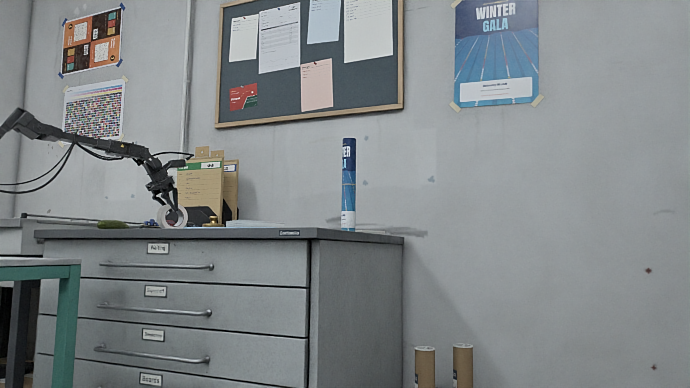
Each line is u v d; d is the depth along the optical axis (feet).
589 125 5.603
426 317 6.090
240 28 7.661
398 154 6.464
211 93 7.799
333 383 4.296
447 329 5.975
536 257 5.671
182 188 7.024
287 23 7.324
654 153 5.321
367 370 5.025
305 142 7.032
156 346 4.642
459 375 5.366
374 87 6.660
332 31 7.006
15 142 9.440
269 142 7.271
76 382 4.991
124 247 4.934
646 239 5.263
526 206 5.774
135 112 8.401
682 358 5.025
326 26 7.054
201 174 6.917
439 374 5.954
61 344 4.412
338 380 4.391
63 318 4.437
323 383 4.123
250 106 7.424
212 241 4.520
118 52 8.713
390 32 6.654
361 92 6.728
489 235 5.902
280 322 4.155
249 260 4.342
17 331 5.553
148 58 8.419
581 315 5.426
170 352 4.570
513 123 5.934
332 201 6.764
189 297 4.553
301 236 4.107
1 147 9.200
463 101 6.196
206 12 8.022
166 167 5.476
